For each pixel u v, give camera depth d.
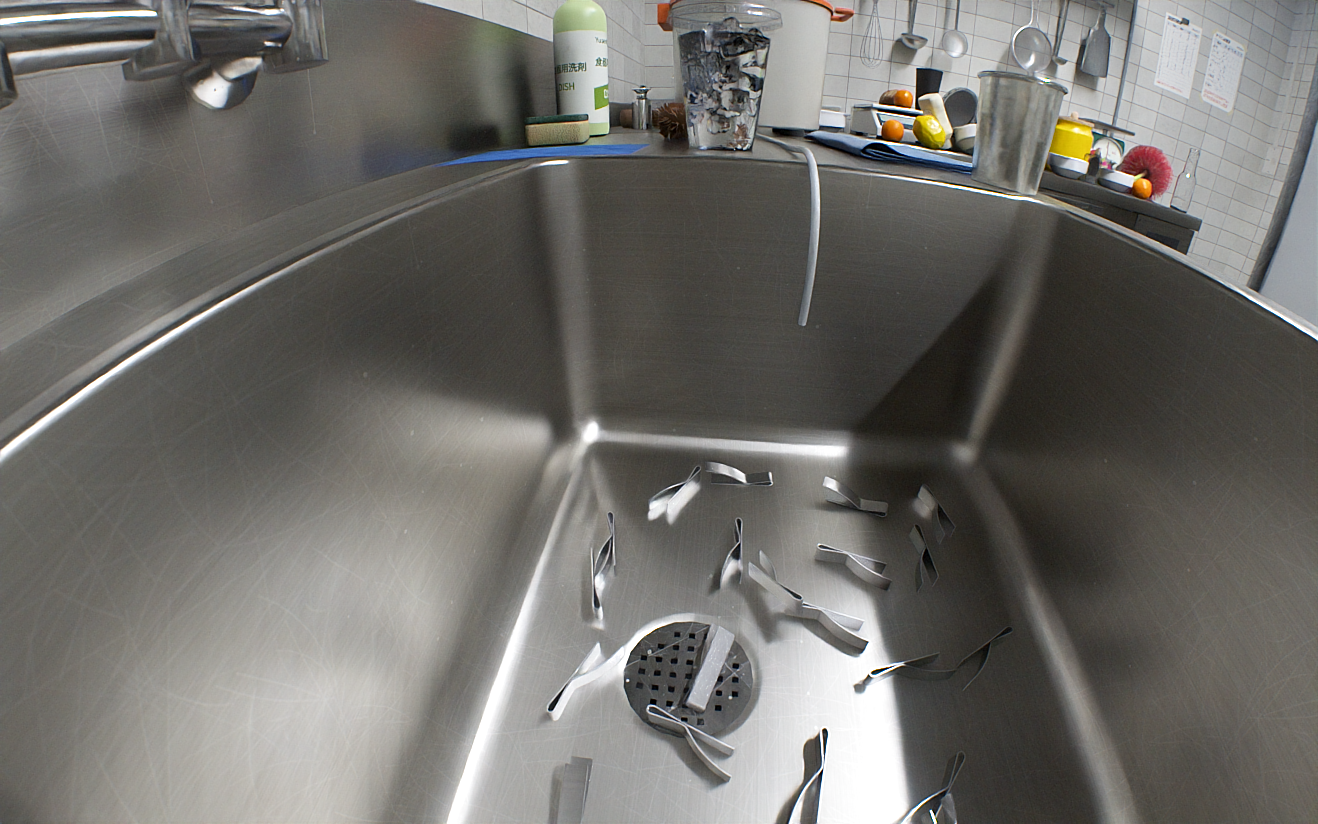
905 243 0.341
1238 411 0.147
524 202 0.312
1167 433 0.194
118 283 0.144
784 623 0.303
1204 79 1.073
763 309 0.388
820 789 0.206
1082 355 0.270
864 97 1.456
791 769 0.225
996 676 0.256
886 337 0.387
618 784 0.221
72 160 0.109
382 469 0.187
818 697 0.259
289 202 0.242
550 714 0.244
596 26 0.545
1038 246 0.310
